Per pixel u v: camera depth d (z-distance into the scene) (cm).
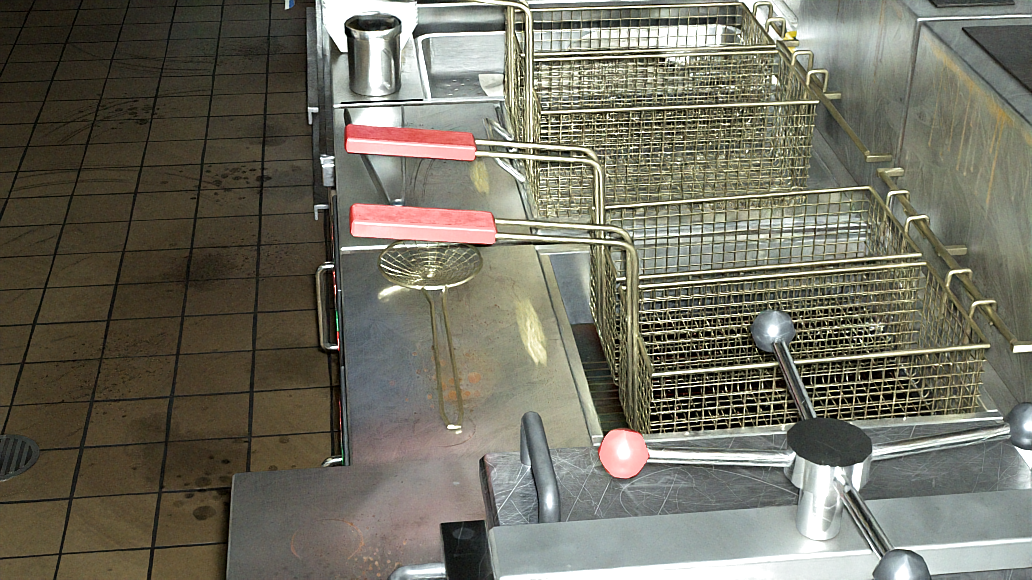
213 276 346.5
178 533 266.1
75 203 378.0
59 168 395.6
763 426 138.2
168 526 267.8
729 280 149.4
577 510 117.0
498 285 160.3
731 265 170.5
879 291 152.6
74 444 288.9
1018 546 107.0
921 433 126.6
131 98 437.2
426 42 235.6
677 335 165.7
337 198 178.4
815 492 102.7
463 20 239.3
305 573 116.7
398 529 121.5
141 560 259.7
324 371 312.3
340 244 168.2
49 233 363.8
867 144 179.2
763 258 170.6
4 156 401.6
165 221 370.1
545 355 148.2
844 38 185.2
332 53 218.9
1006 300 143.8
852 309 169.9
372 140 146.0
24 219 370.0
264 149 407.5
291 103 435.4
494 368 146.1
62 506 272.3
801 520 106.5
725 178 182.3
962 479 121.1
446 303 156.9
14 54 466.4
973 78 148.5
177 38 480.3
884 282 154.2
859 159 182.2
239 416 297.7
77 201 378.9
